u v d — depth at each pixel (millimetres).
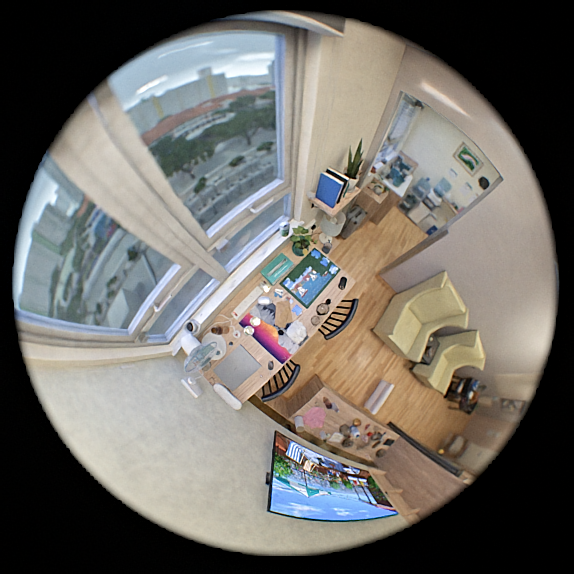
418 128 1094
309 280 1146
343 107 361
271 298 1115
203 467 267
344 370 1921
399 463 649
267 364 991
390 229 2565
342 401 1345
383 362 1929
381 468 763
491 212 331
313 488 334
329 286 1142
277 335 1046
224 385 937
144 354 558
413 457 582
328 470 554
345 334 2062
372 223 2581
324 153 607
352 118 458
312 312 1091
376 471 682
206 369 929
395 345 1633
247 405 1024
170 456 217
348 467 645
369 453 1055
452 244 869
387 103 413
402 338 1608
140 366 505
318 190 820
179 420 439
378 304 2175
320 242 1518
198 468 246
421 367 1588
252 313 1084
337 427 1243
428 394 1669
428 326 1522
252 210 661
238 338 1036
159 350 701
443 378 1338
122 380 334
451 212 1807
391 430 1234
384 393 1537
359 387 1837
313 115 347
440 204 1942
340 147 645
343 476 501
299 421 1183
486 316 724
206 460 316
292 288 1129
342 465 663
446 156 1081
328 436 1178
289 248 1220
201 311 902
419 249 1274
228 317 1075
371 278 2286
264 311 1089
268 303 1079
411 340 1596
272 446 691
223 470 309
